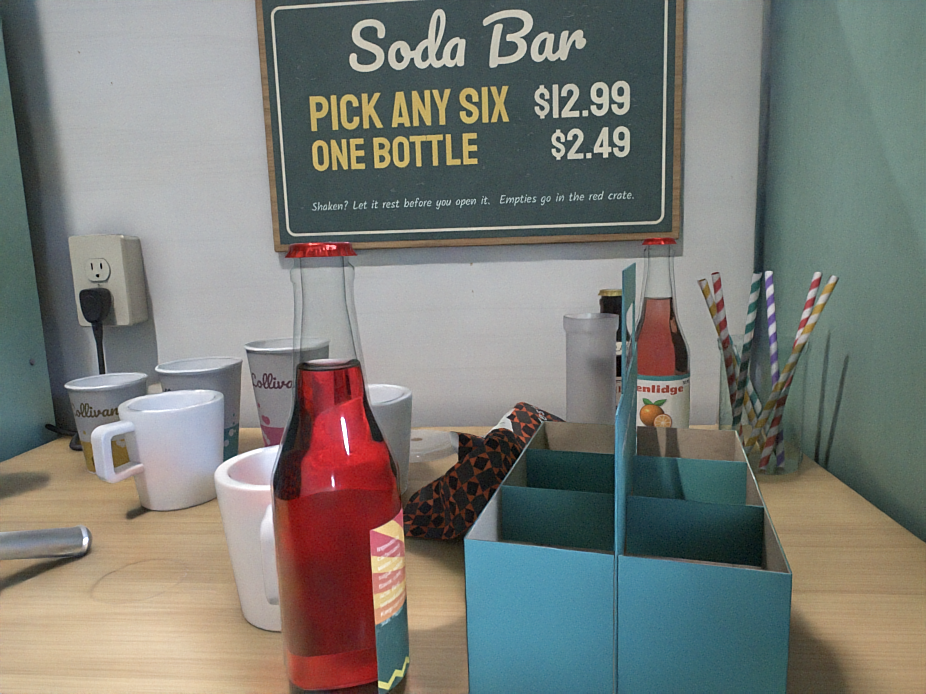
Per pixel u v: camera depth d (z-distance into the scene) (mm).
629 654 278
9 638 389
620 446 280
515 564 287
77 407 667
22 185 813
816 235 673
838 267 627
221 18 804
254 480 427
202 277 860
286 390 645
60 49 828
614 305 818
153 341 880
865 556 456
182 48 814
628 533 340
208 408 580
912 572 432
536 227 799
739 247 794
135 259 848
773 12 777
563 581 282
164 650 372
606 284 815
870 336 572
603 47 760
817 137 667
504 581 290
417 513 533
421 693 329
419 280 835
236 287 858
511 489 355
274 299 856
